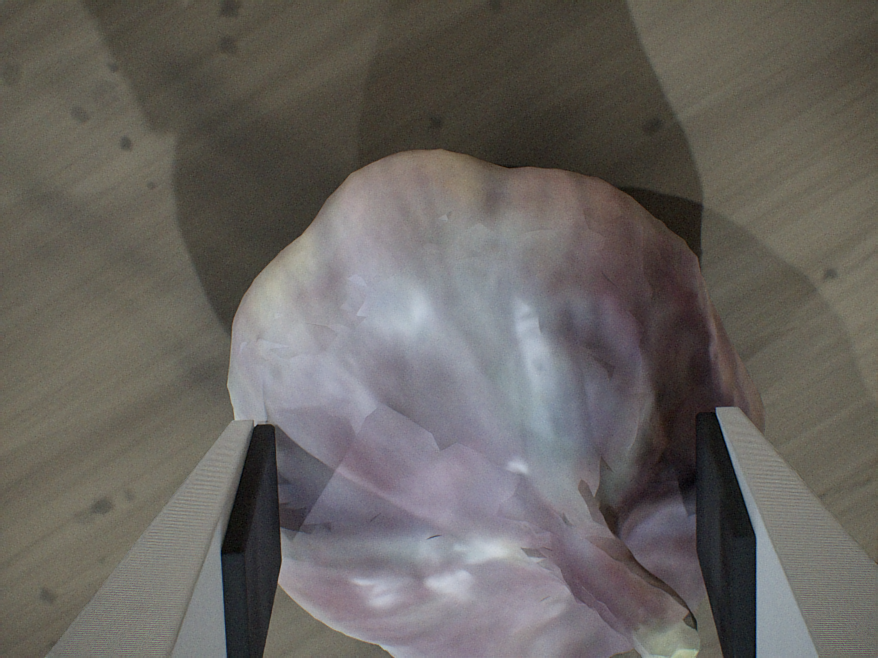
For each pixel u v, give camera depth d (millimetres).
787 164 251
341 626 233
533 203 224
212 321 254
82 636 166
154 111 243
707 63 245
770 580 184
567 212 223
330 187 248
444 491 218
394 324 219
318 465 221
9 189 246
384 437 218
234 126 245
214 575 188
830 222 254
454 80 244
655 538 227
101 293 252
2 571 266
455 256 219
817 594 170
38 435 259
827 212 254
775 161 251
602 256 221
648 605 200
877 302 259
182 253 251
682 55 245
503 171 230
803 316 259
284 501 227
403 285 219
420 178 226
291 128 245
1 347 254
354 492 221
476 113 246
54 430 259
